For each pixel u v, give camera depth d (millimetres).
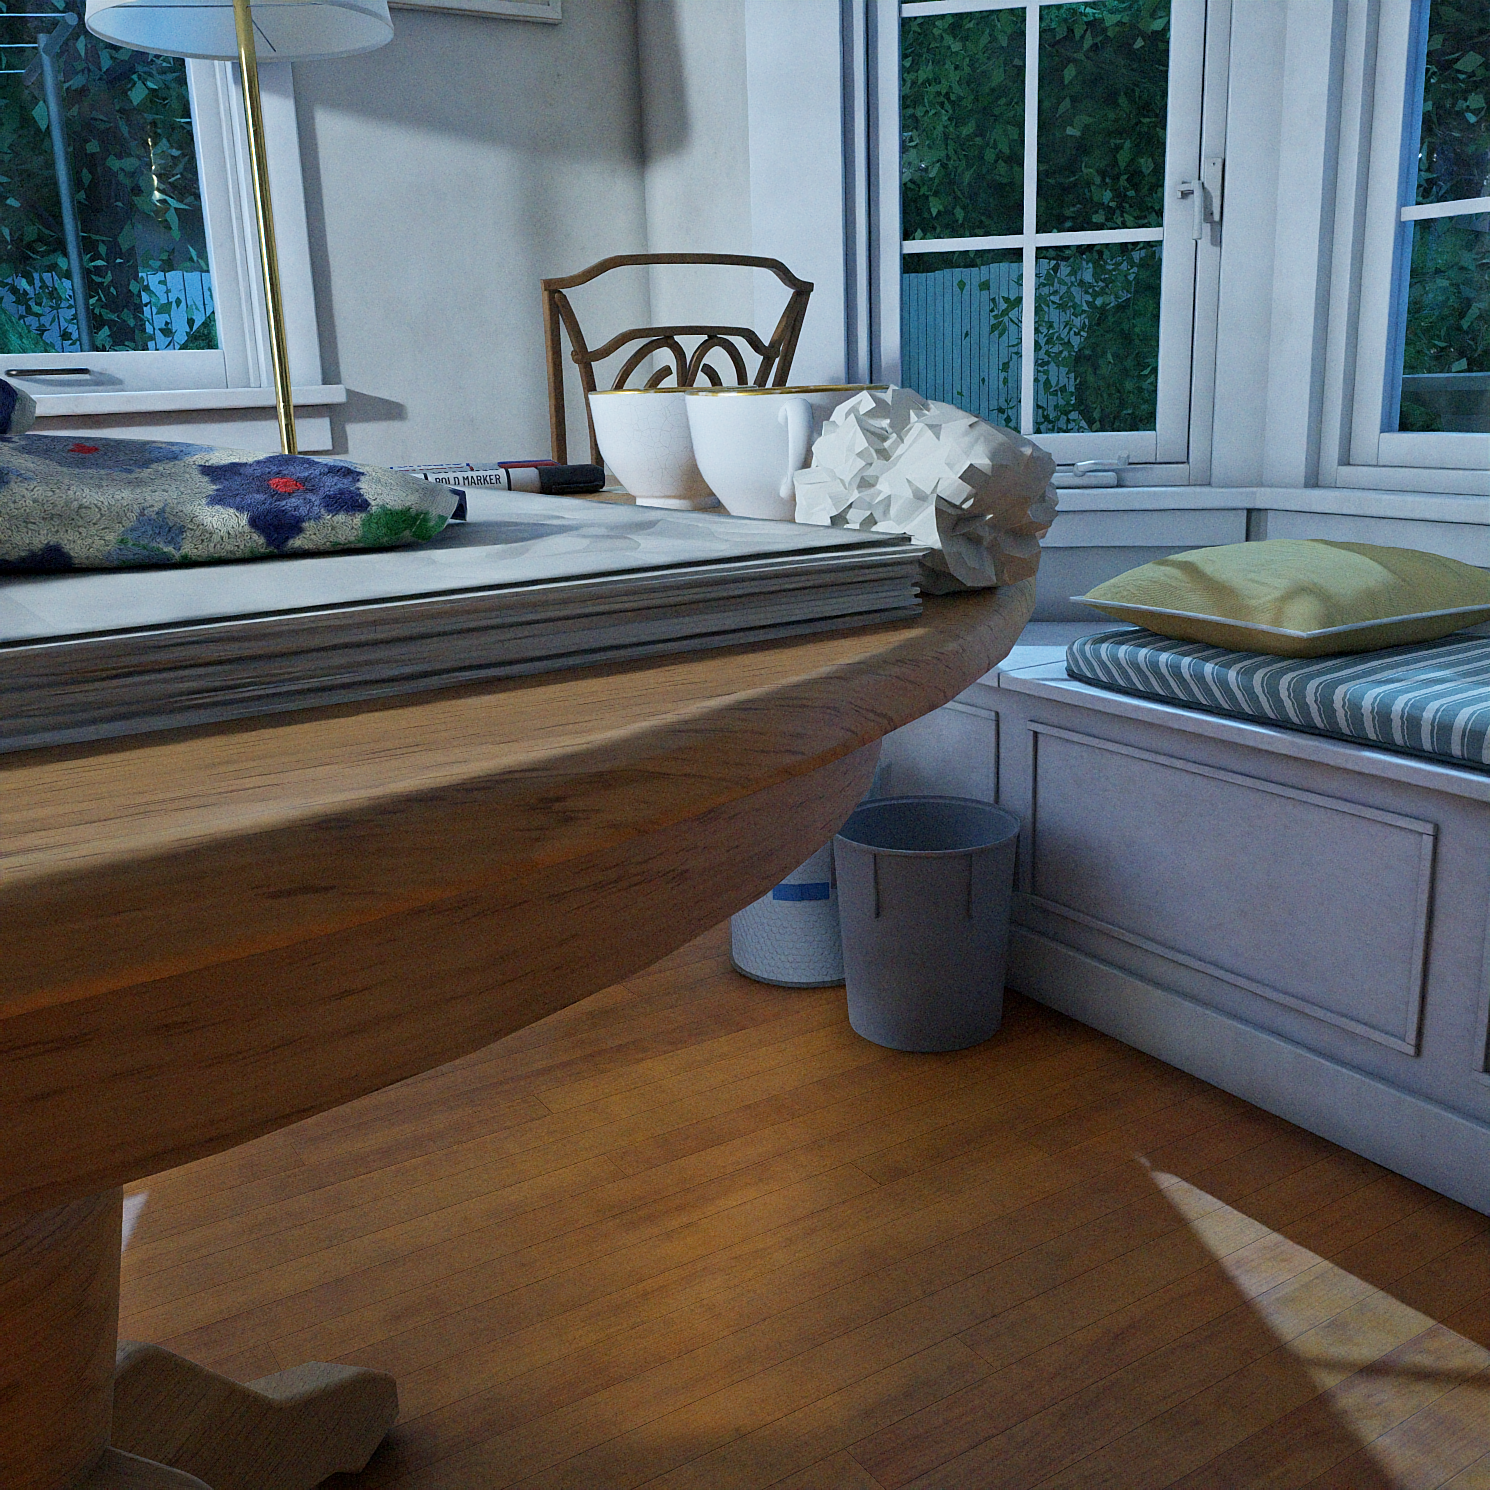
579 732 293
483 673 345
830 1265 1395
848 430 451
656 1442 1172
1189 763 1673
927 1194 1508
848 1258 1405
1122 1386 1217
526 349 2432
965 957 1784
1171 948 1750
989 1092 1714
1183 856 1713
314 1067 319
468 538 447
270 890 240
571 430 2503
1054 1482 1115
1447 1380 1211
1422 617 1610
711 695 322
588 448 2526
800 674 341
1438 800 1424
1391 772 1428
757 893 441
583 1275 1393
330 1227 1486
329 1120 1703
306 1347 1302
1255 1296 1327
